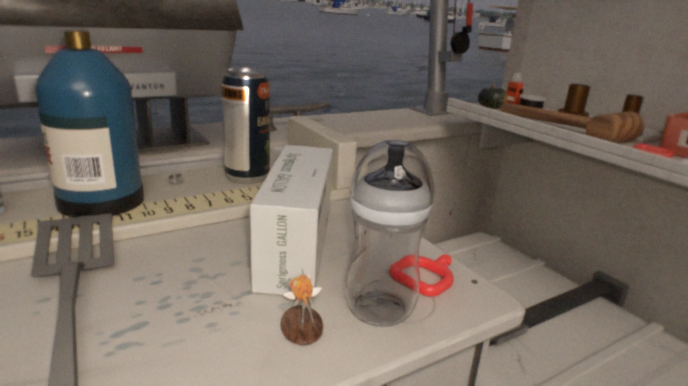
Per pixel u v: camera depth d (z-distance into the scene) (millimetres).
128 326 409
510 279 1165
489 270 1199
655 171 813
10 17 638
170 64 773
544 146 1287
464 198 1464
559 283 1161
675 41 984
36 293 445
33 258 471
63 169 531
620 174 1123
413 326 433
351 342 407
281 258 448
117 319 417
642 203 1090
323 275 504
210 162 735
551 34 1219
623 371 885
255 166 672
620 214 1137
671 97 1006
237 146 657
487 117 1111
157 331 406
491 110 1096
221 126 1119
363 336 416
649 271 1100
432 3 1336
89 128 516
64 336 361
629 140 954
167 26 742
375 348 402
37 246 488
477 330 436
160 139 976
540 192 1320
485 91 1195
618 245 1153
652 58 1026
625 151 851
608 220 1165
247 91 628
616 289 1149
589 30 1134
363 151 1192
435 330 429
